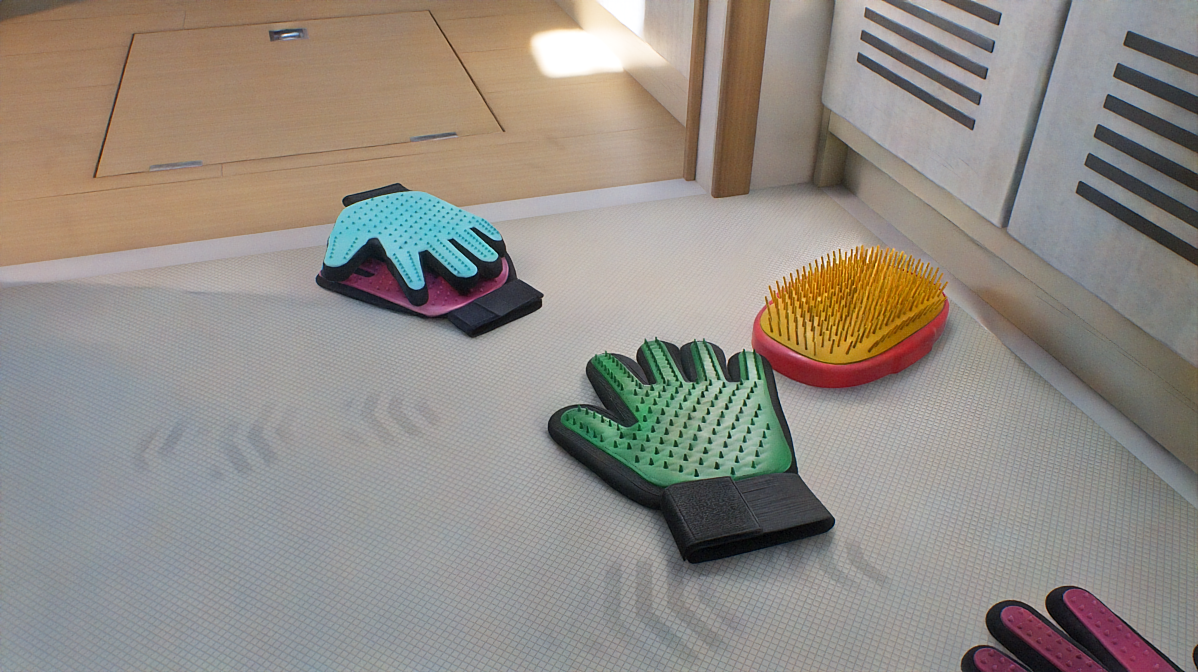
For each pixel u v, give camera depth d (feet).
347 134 4.052
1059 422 2.472
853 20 3.123
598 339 2.774
